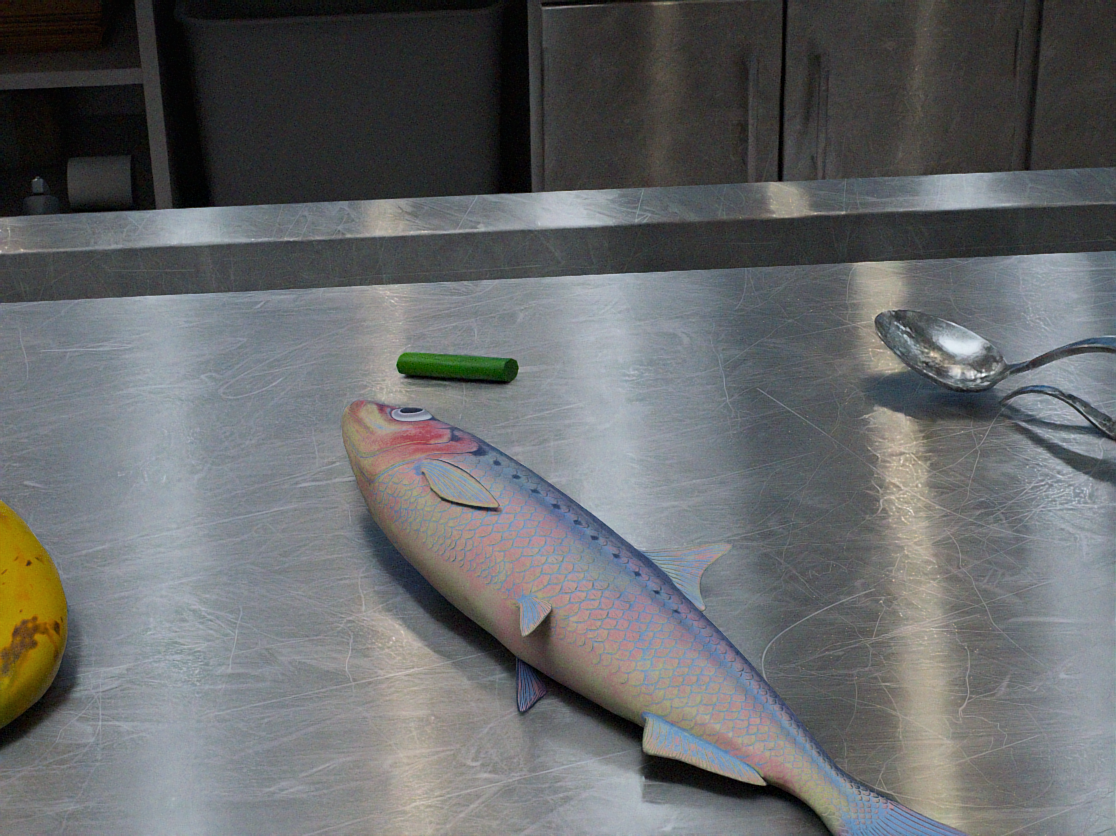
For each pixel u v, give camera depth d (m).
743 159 2.792
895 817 0.546
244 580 0.654
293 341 0.792
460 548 0.613
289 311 0.813
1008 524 0.674
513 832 0.550
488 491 0.620
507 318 0.805
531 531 0.611
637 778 0.568
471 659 0.616
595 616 0.587
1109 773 0.567
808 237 1.498
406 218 1.492
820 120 2.732
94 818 0.557
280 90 2.764
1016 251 1.515
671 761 0.574
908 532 0.671
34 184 1.524
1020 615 0.631
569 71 2.724
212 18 2.980
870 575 0.651
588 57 2.718
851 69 2.750
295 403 0.750
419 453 0.641
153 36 2.685
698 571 0.626
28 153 3.022
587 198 1.514
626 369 0.768
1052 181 1.528
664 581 0.611
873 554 0.661
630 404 0.746
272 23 2.711
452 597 0.618
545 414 0.741
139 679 0.610
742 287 0.825
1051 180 1.530
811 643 0.620
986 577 0.648
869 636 0.623
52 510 0.691
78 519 0.686
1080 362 0.767
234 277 1.480
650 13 2.698
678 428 0.731
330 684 0.607
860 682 0.604
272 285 1.485
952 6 2.723
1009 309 0.805
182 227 1.485
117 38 2.817
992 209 1.499
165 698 0.602
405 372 0.763
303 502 0.693
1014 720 0.587
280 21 2.711
